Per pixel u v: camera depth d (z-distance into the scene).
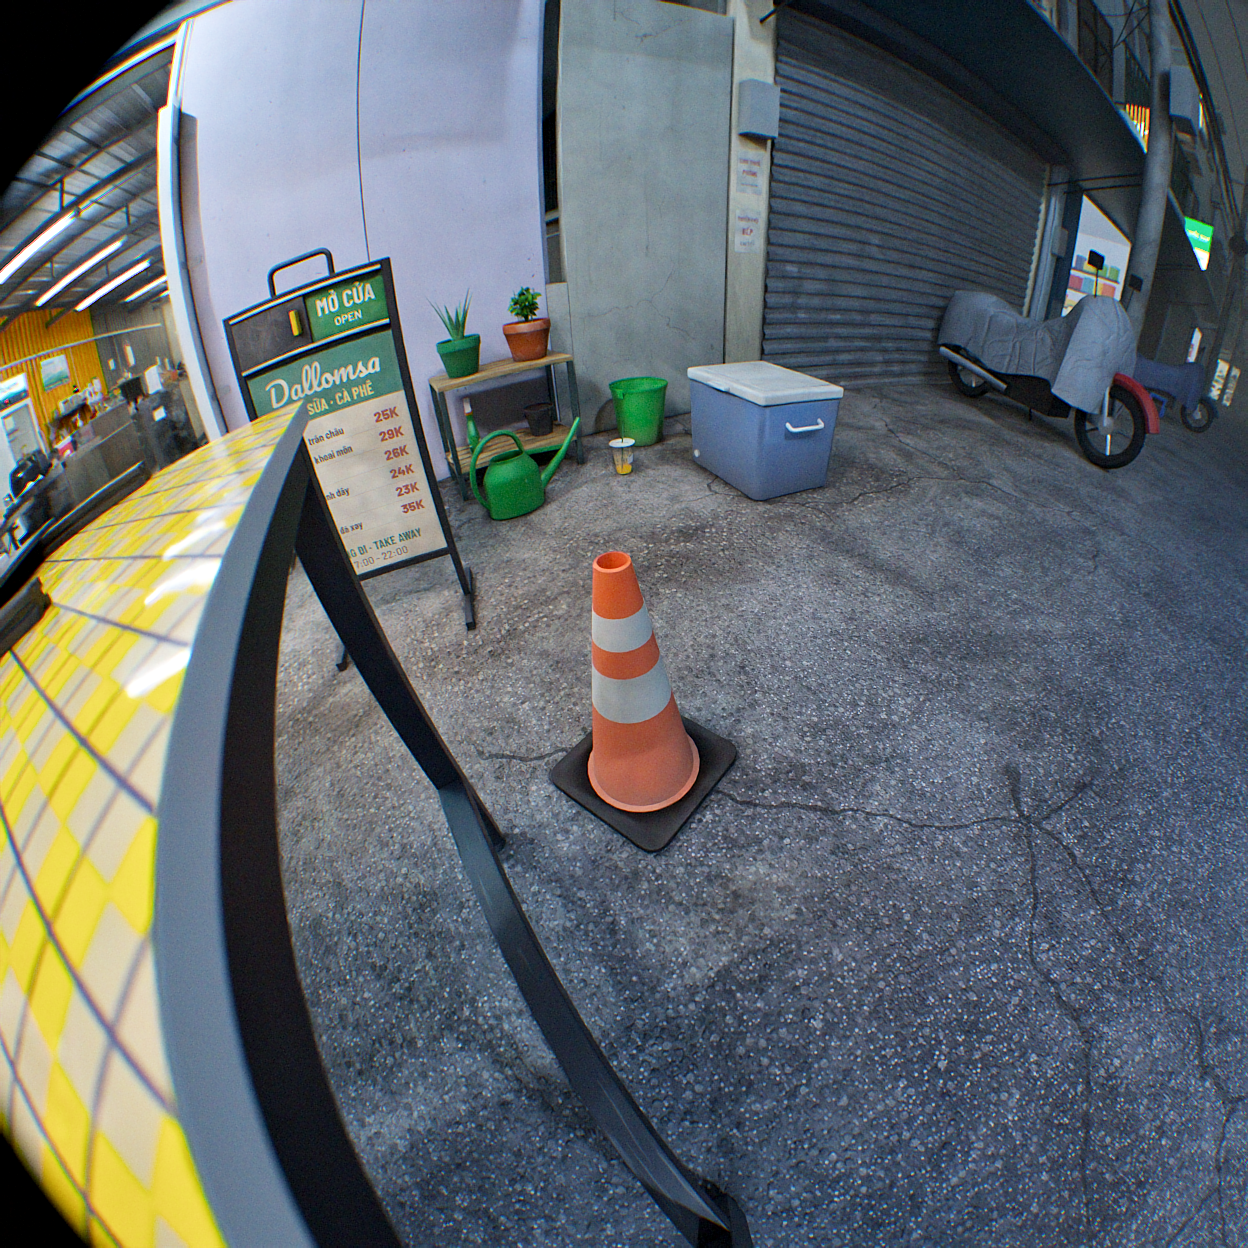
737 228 1.924
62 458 0.947
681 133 1.453
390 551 1.087
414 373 1.569
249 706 0.125
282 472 0.213
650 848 0.796
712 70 1.257
